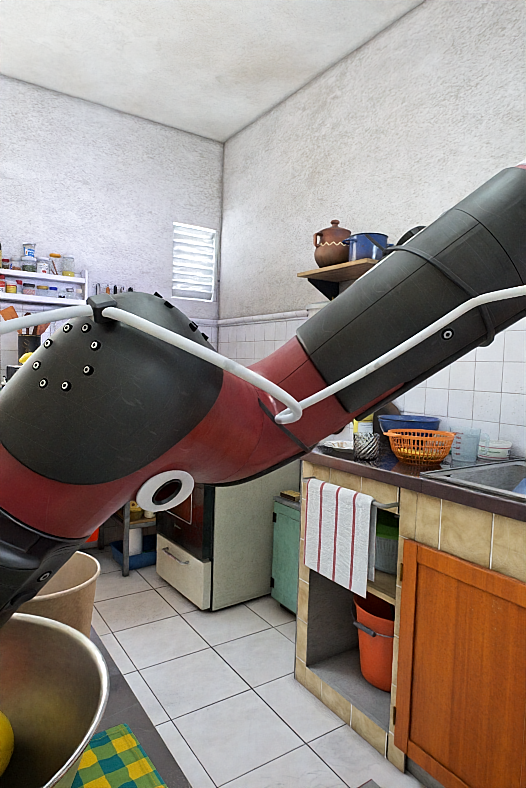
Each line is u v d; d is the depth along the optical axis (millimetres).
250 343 3214
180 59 2552
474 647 1261
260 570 2535
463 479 1468
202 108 3035
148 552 2888
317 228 2672
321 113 2639
